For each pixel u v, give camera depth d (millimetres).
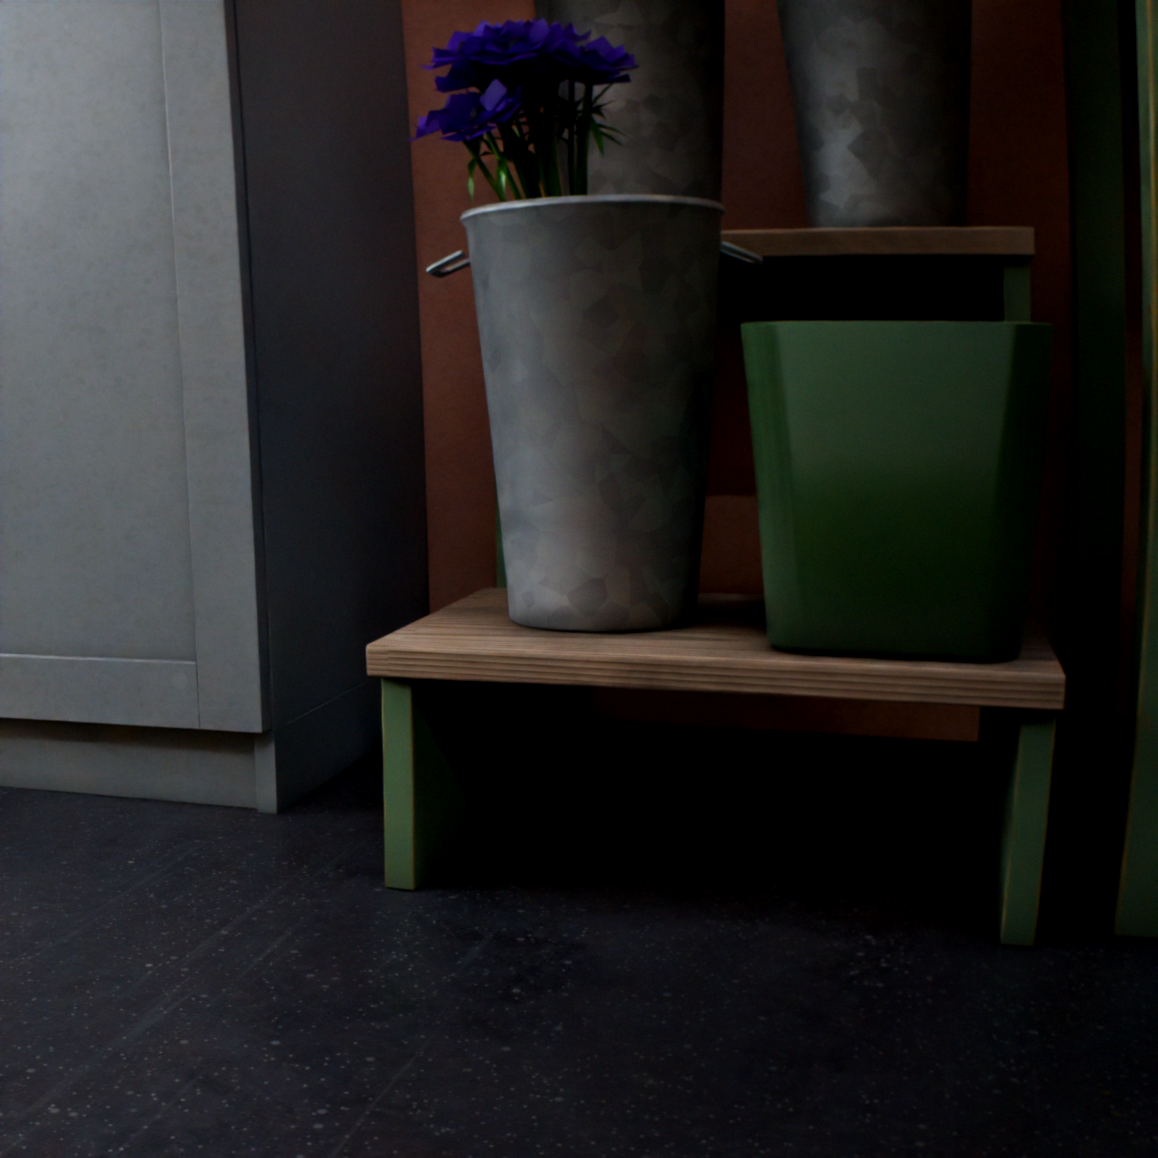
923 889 947
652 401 932
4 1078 782
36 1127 726
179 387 1180
